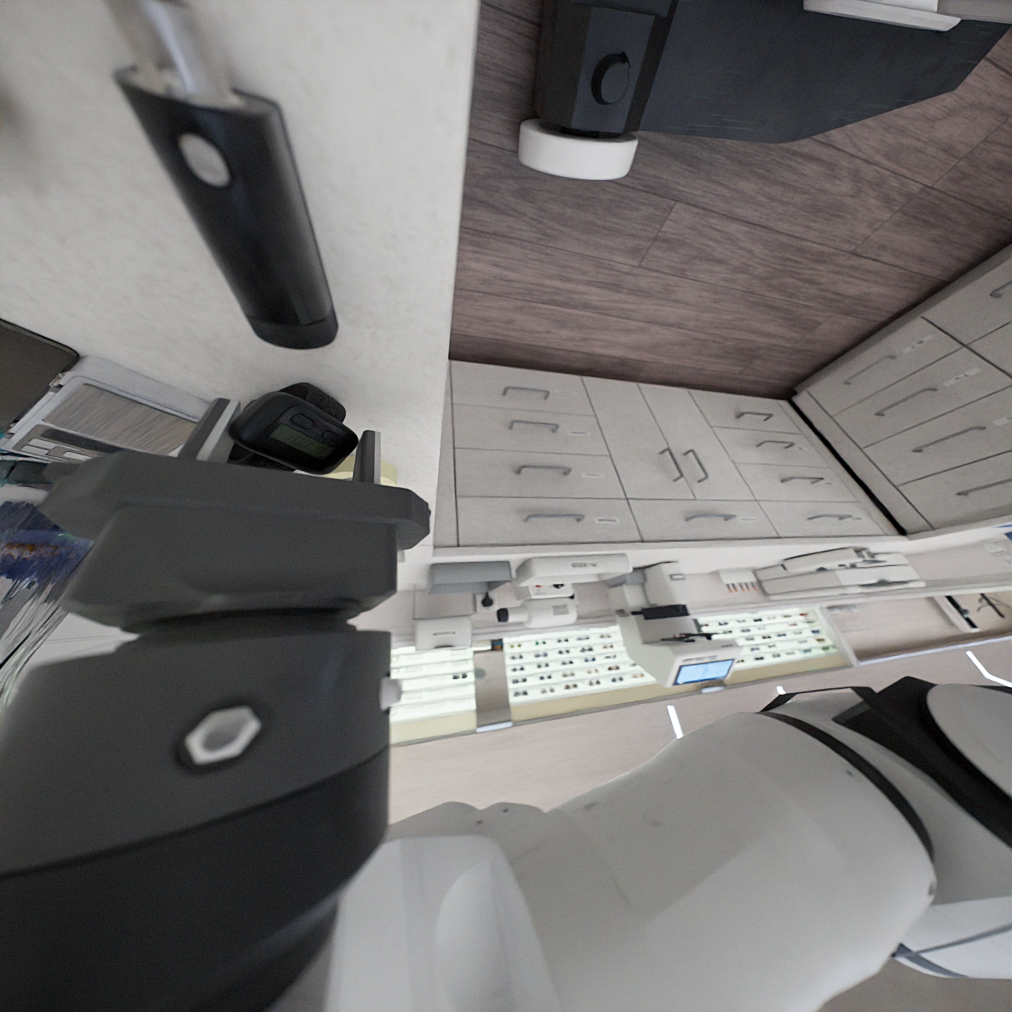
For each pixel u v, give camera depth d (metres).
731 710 3.142
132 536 0.095
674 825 0.101
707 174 0.685
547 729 2.716
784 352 1.198
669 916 0.082
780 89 0.488
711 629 3.791
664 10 0.405
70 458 0.202
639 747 2.795
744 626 3.860
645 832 0.099
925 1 0.347
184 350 0.154
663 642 0.940
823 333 1.128
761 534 0.889
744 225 0.784
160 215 0.106
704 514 0.882
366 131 0.092
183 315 0.138
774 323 1.069
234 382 0.175
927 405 0.981
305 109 0.087
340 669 0.090
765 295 0.968
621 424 1.019
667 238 0.797
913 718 0.125
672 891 0.086
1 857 0.054
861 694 0.133
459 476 0.767
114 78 0.069
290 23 0.075
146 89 0.068
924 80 0.492
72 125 0.087
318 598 0.106
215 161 0.078
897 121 0.633
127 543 0.093
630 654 0.998
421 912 0.105
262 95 0.085
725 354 1.182
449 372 0.969
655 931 0.079
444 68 0.083
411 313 0.146
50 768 0.060
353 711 0.088
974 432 0.896
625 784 0.119
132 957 0.050
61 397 0.157
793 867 0.094
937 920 0.114
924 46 0.461
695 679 0.844
